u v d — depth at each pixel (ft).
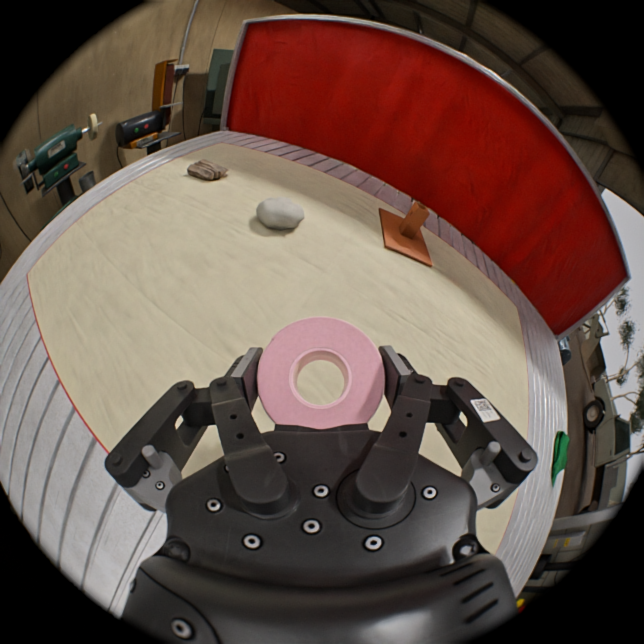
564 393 1.383
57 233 0.698
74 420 0.392
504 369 1.133
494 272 1.870
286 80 1.403
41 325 0.452
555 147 0.591
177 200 1.112
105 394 0.513
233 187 1.303
